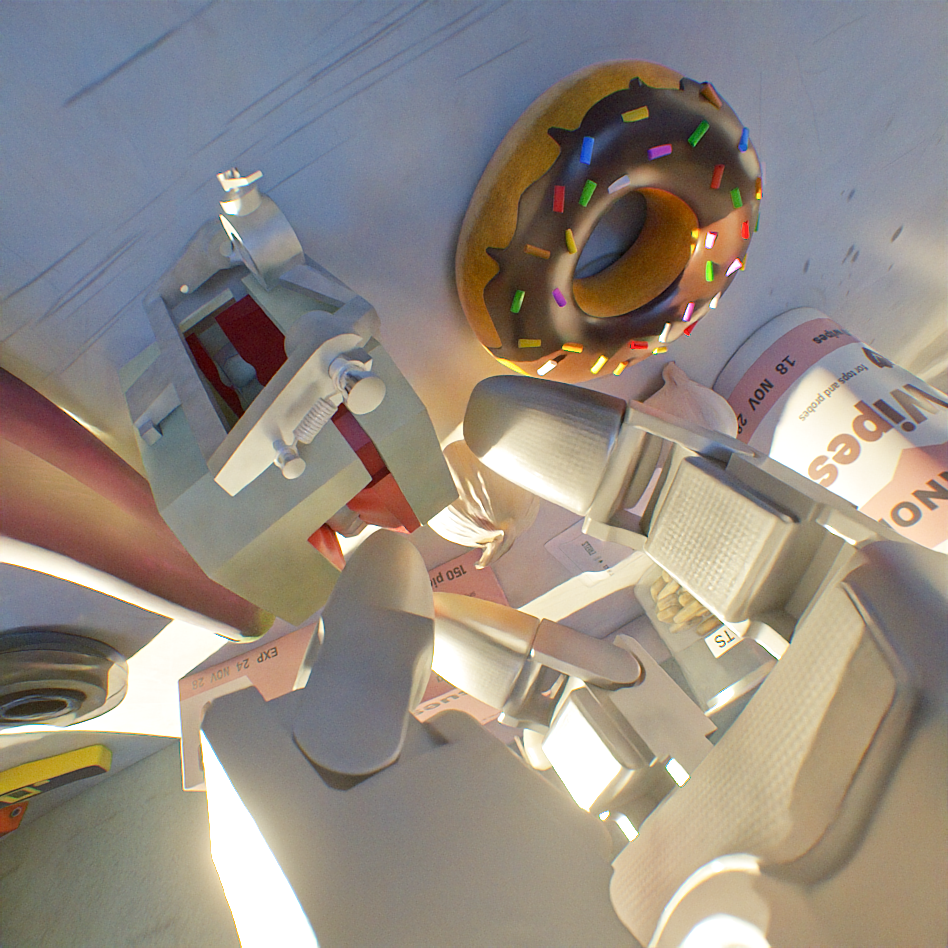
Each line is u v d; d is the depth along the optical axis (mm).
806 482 75
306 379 65
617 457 88
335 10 85
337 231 122
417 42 94
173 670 253
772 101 134
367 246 129
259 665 259
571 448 89
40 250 94
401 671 51
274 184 106
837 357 196
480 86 105
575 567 345
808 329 210
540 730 113
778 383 210
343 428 84
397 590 67
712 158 100
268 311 95
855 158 164
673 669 493
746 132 99
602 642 114
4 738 483
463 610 115
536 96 112
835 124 149
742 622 71
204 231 96
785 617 74
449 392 183
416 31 92
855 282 228
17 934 619
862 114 151
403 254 135
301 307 93
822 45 128
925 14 135
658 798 95
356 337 66
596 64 96
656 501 91
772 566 65
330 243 124
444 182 123
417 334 159
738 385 228
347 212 119
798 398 201
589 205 104
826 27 125
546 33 101
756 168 106
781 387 208
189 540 73
